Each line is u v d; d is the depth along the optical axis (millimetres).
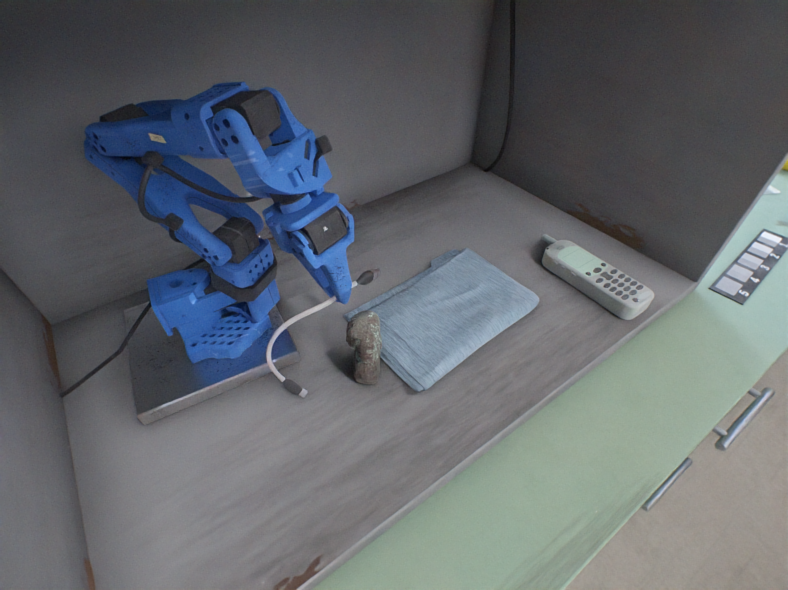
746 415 529
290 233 307
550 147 606
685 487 1187
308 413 398
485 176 714
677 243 515
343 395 411
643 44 456
